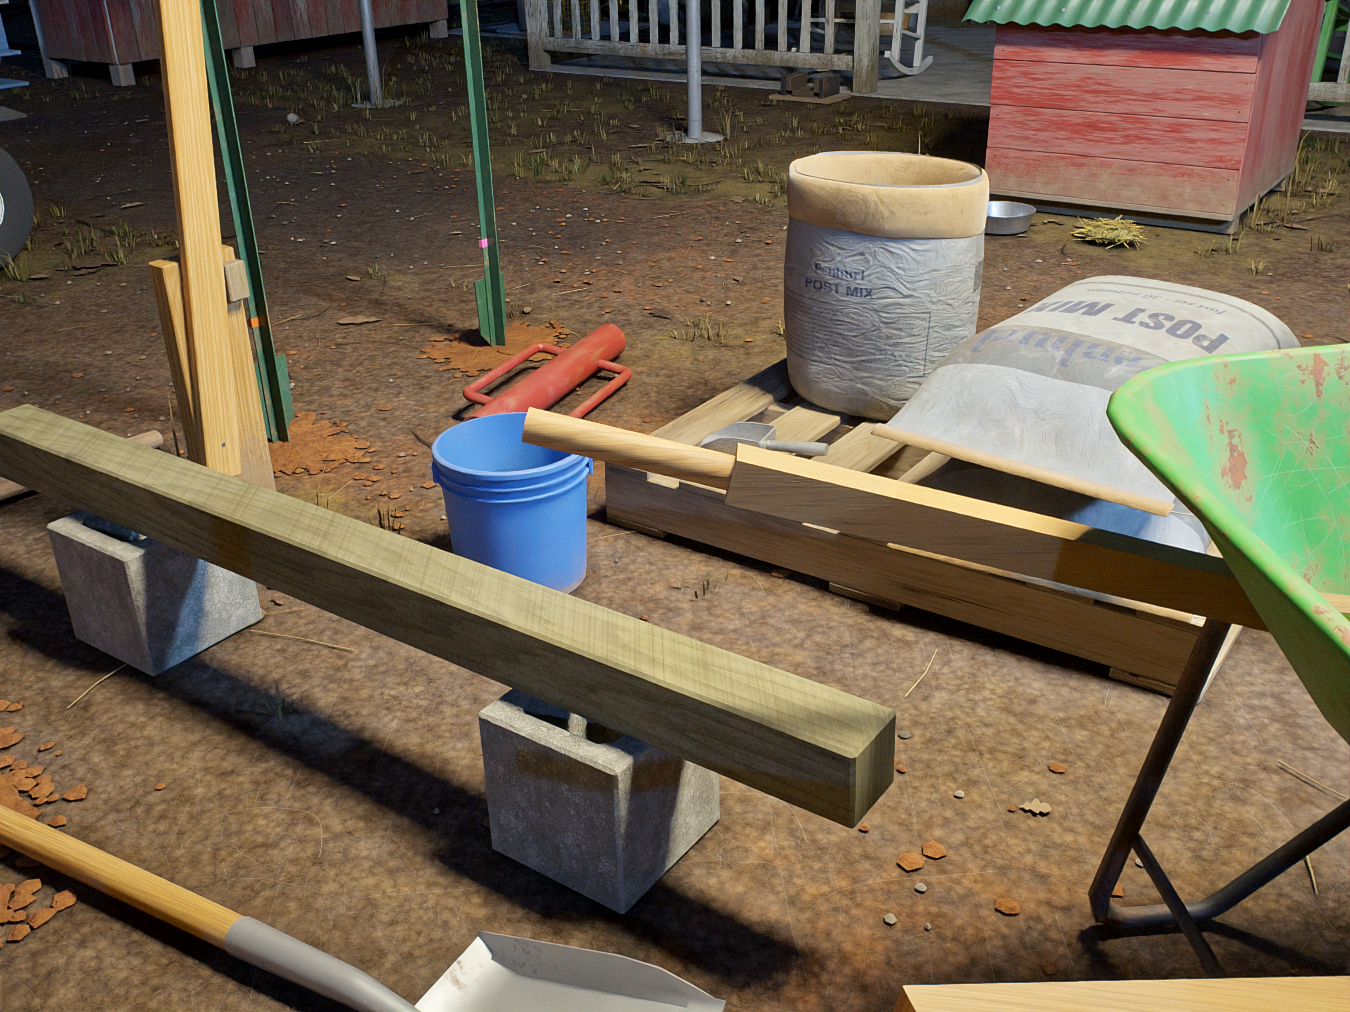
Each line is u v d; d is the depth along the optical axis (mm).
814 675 1811
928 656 1845
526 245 3958
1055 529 1142
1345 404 1147
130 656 1853
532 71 7470
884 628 1918
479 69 2810
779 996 1298
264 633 1946
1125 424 1026
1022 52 3962
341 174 4978
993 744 1657
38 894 1455
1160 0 3695
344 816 1562
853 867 1462
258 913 1419
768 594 2015
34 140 5778
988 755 1637
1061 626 1798
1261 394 1144
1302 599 782
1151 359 1783
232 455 2107
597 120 5876
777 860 1474
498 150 5334
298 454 2536
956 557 1147
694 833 1487
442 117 6100
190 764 1661
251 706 1774
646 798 1374
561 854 1417
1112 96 3857
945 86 6526
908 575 1916
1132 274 3520
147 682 1834
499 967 1329
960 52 7682
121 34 7145
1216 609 1149
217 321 2023
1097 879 1330
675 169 4915
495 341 3097
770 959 1341
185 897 1378
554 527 1950
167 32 1841
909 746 1658
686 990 1214
